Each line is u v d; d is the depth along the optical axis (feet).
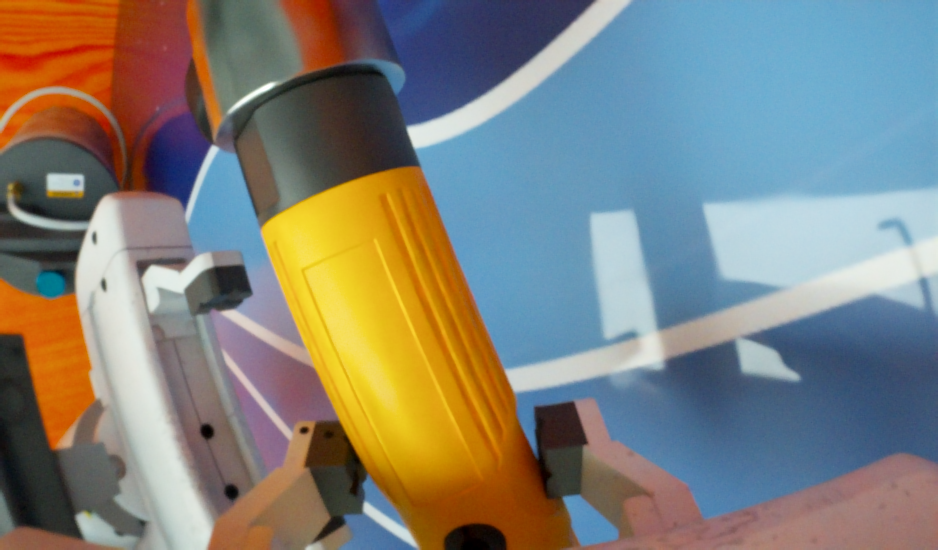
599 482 0.336
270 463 1.250
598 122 0.635
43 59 1.822
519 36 0.689
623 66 0.611
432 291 0.327
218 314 1.333
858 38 0.459
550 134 0.674
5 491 0.317
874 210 0.468
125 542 0.625
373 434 0.311
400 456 0.310
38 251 1.101
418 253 0.327
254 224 1.144
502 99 0.712
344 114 0.312
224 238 1.259
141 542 0.472
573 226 0.666
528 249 0.706
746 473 0.558
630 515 0.277
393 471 0.312
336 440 0.339
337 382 0.313
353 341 0.306
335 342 0.309
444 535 0.311
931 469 0.245
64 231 1.193
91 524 0.536
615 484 0.321
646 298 0.618
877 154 0.462
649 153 0.602
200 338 0.553
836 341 0.497
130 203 0.515
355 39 0.314
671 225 0.595
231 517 0.257
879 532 0.215
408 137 0.363
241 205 1.181
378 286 0.309
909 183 0.445
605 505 0.338
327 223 0.301
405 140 0.353
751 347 0.551
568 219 0.669
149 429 0.459
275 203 0.304
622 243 0.630
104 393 0.524
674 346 0.602
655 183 0.601
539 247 0.696
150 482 0.477
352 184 0.308
